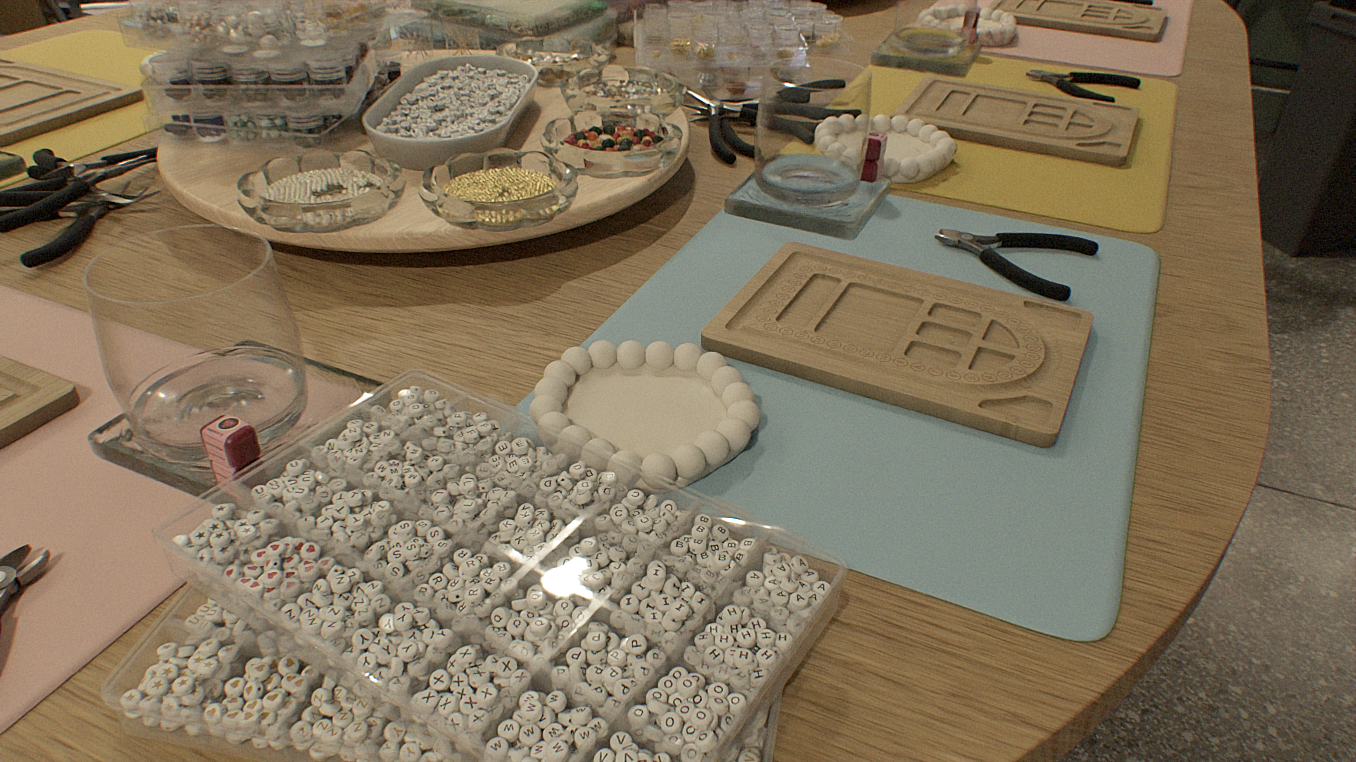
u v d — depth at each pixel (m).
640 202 0.732
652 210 0.721
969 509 0.455
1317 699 1.291
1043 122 0.870
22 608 0.392
